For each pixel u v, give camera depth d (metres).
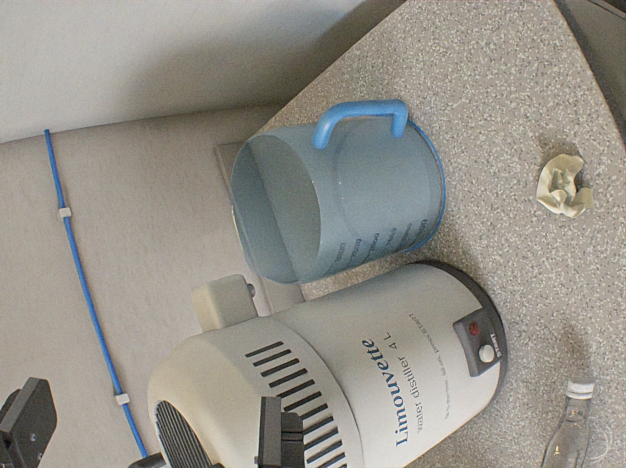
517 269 0.548
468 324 0.528
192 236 0.787
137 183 0.761
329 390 0.427
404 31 0.593
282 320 0.493
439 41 0.560
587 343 0.496
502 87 0.516
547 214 0.508
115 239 0.719
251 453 0.380
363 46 0.646
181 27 0.588
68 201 0.695
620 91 0.594
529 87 0.492
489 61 0.520
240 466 0.377
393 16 0.600
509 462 0.597
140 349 0.694
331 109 0.498
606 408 0.484
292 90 0.909
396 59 0.612
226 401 0.396
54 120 0.671
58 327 0.639
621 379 0.467
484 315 0.546
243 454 0.379
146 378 0.687
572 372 0.514
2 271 0.614
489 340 0.540
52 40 0.495
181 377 0.419
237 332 0.461
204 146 0.843
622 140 0.431
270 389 0.406
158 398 0.453
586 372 0.500
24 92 0.565
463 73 0.548
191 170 0.818
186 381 0.414
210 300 0.482
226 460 0.380
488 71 0.524
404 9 0.585
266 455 0.148
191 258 0.776
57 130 0.703
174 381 0.422
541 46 0.470
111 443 0.631
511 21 0.488
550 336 0.530
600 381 0.488
